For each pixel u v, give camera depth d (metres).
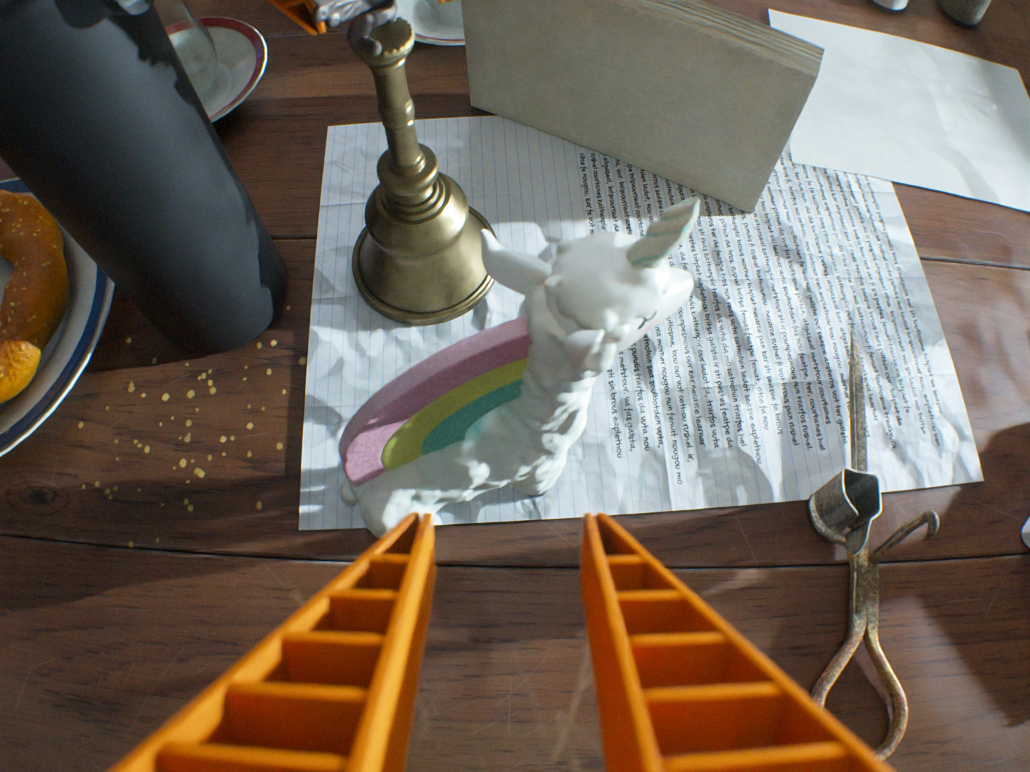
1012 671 0.274
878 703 0.273
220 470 0.315
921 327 0.341
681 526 0.305
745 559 0.299
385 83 0.236
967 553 0.297
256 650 0.086
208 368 0.335
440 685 0.280
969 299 0.350
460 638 0.287
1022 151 0.393
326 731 0.080
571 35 0.313
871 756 0.065
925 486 0.308
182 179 0.236
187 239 0.257
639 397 0.327
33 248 0.312
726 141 0.328
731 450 0.316
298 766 0.067
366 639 0.091
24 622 0.286
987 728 0.265
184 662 0.282
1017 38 0.443
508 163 0.380
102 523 0.305
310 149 0.387
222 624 0.289
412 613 0.104
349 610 0.102
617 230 0.362
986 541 0.299
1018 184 0.382
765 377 0.330
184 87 0.223
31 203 0.328
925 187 0.377
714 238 0.361
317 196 0.374
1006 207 0.375
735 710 0.079
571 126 0.373
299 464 0.317
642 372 0.331
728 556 0.299
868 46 0.425
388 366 0.333
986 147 0.392
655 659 0.091
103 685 0.277
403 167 0.277
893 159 0.384
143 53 0.193
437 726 0.274
